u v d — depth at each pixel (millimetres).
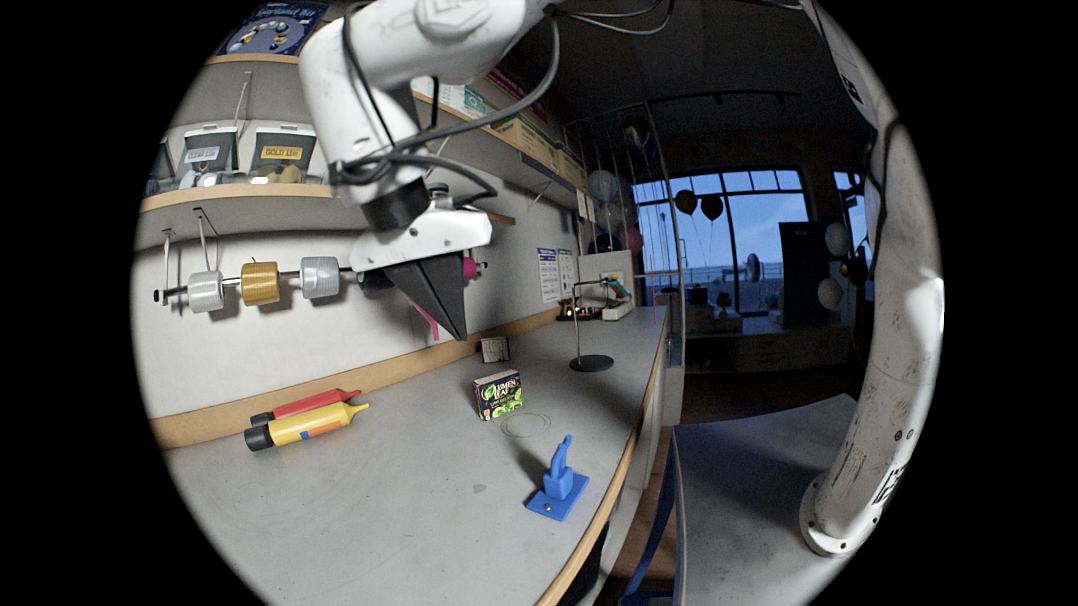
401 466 259
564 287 1511
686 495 169
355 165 101
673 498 280
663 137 2557
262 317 300
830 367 1241
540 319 1246
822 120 948
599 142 2676
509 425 376
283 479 153
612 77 1555
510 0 57
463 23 62
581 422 363
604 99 1898
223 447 120
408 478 237
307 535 91
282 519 89
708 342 2630
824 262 1295
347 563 84
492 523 177
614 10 796
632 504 824
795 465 126
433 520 174
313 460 221
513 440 332
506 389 417
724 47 832
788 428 187
